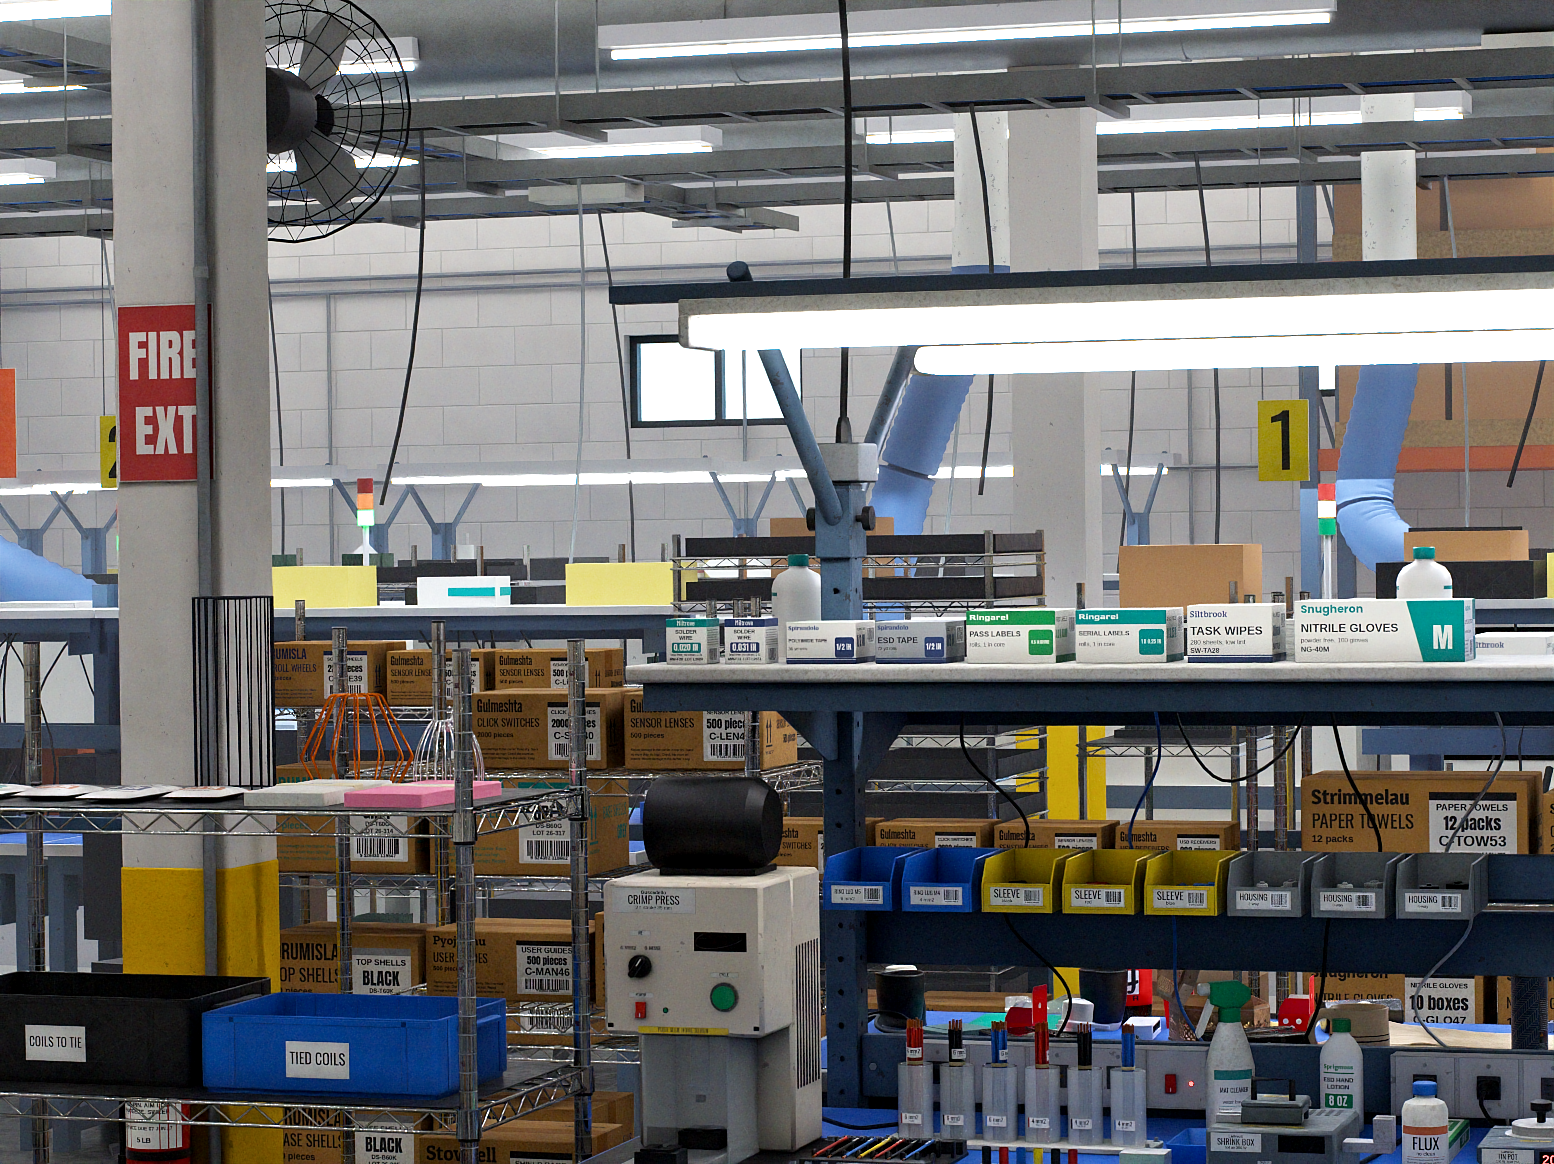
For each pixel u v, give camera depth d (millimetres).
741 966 5229
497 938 6638
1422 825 8463
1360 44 12122
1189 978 6066
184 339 6486
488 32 12867
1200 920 5800
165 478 6501
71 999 5445
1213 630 5380
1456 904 5371
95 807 5338
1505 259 5070
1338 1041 5523
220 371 6477
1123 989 6394
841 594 5853
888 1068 5852
